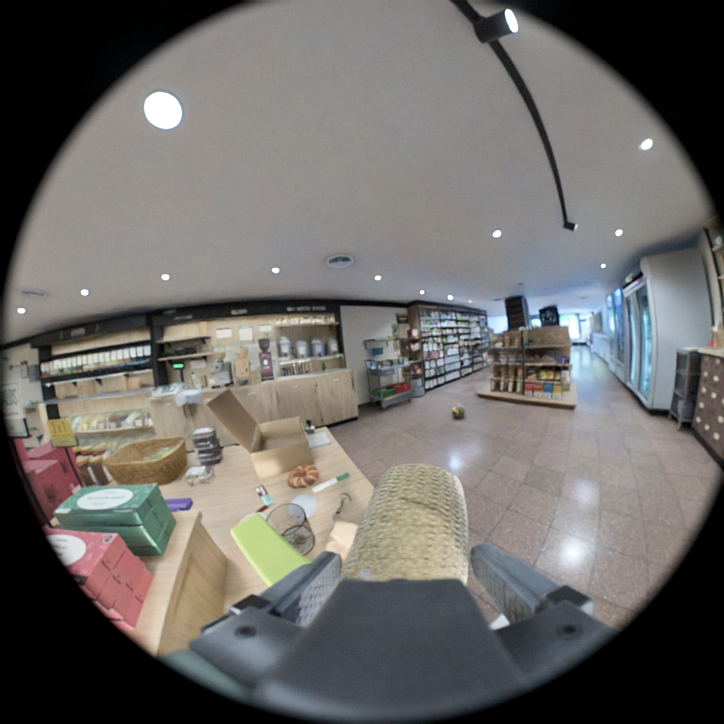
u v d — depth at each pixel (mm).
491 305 4973
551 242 1196
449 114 336
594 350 4537
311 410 2403
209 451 493
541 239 1193
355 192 849
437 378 4230
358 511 356
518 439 1477
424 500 73
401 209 1040
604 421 1051
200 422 1592
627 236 587
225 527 246
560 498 622
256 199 723
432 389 4129
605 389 1657
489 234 1289
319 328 3065
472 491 1019
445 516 64
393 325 3925
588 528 325
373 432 2342
